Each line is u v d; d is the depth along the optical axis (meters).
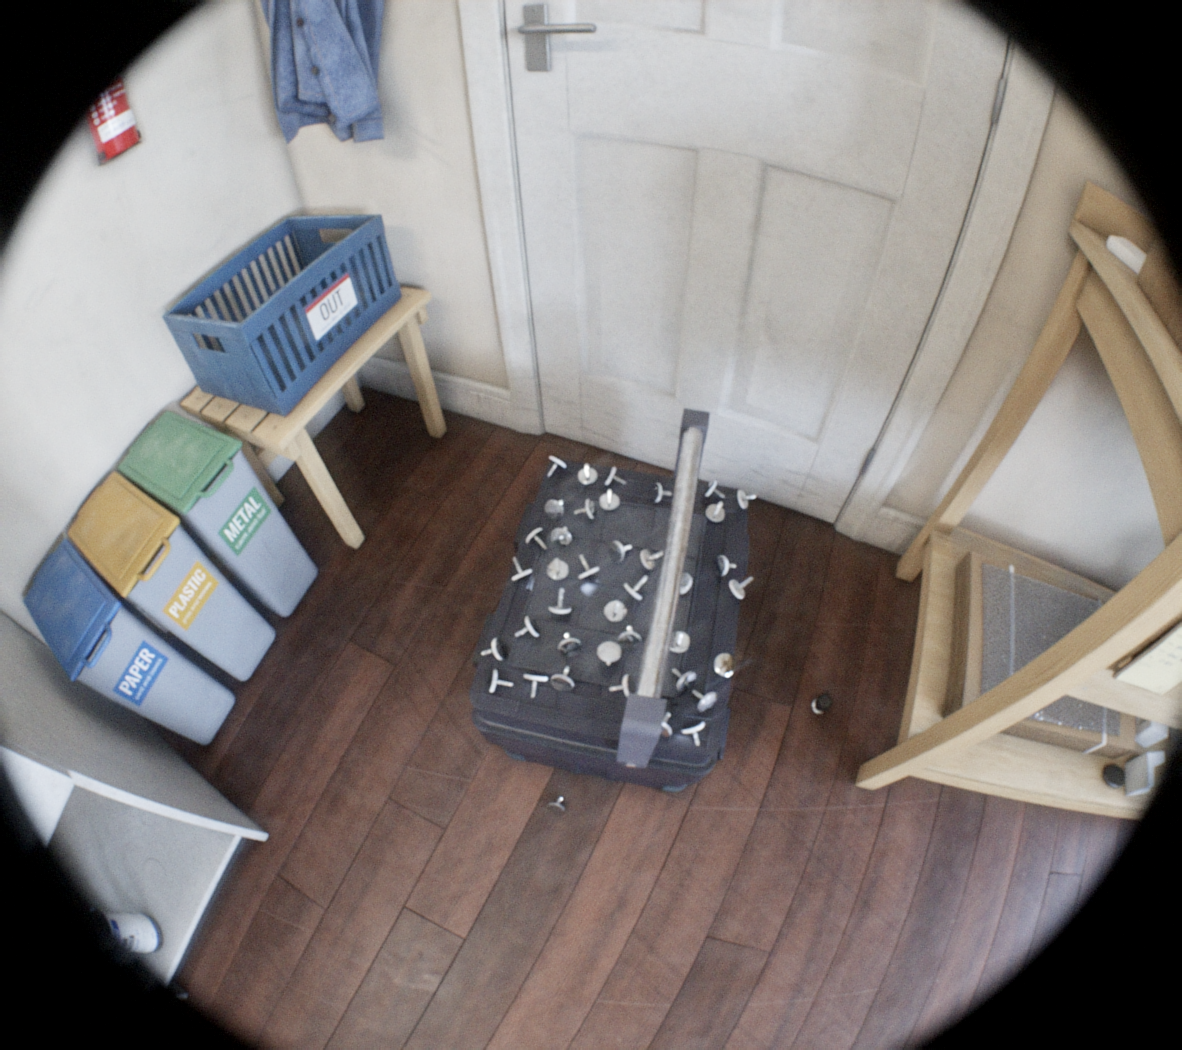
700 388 1.135
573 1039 0.637
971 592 0.855
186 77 0.644
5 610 0.648
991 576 0.870
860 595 1.154
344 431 1.501
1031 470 0.871
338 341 1.004
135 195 0.695
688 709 0.697
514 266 1.062
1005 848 0.760
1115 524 0.821
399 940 0.750
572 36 0.644
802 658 1.076
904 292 0.769
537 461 1.407
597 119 0.758
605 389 1.252
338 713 1.023
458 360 1.375
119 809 0.741
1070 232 0.503
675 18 0.575
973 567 0.885
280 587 1.098
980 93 0.455
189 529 0.898
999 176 0.527
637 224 0.901
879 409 0.968
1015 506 0.953
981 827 0.803
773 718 1.004
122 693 0.706
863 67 0.520
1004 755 0.720
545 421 1.425
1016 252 0.605
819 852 0.833
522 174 0.894
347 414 1.543
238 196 0.941
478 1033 0.639
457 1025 0.648
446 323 1.285
